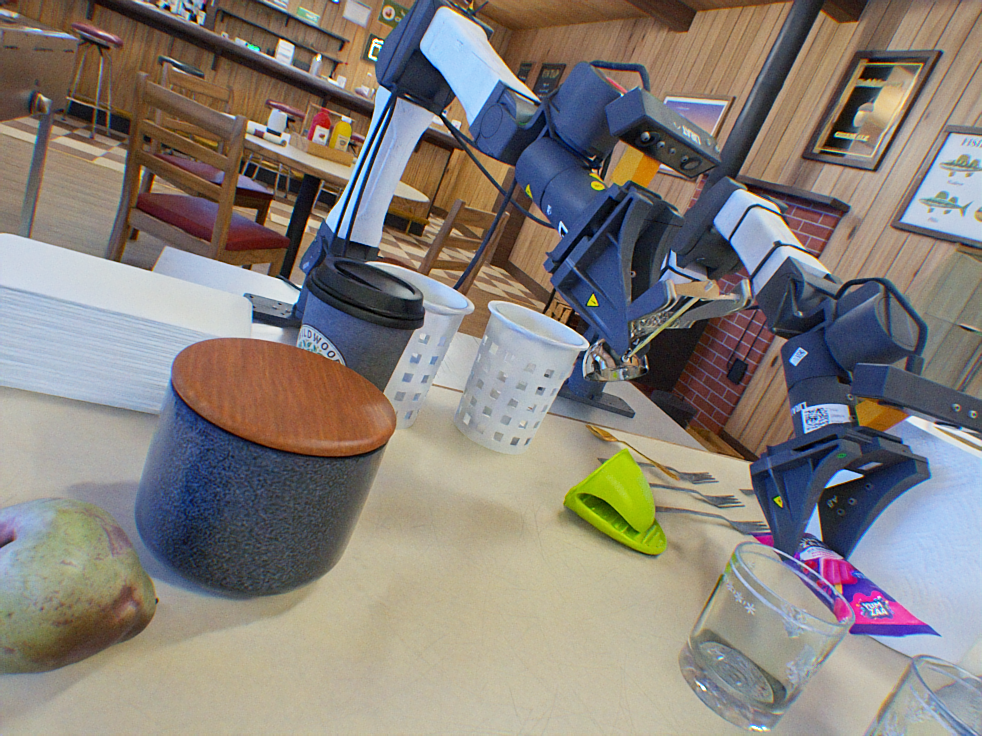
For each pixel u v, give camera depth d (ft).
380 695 1.126
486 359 2.222
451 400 2.545
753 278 2.391
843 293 2.048
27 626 0.822
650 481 2.581
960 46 10.439
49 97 6.475
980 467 1.905
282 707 1.031
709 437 12.423
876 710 1.695
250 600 1.208
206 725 0.956
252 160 19.787
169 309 1.636
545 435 2.595
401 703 1.128
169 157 10.154
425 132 20.558
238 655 1.088
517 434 2.255
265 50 26.456
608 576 1.788
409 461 1.949
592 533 1.983
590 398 3.688
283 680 1.077
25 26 5.572
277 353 1.352
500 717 1.185
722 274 2.951
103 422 1.534
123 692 0.952
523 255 22.573
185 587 1.177
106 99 18.617
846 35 12.516
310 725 1.021
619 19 20.606
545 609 1.538
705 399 13.283
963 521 1.933
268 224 15.552
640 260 1.782
